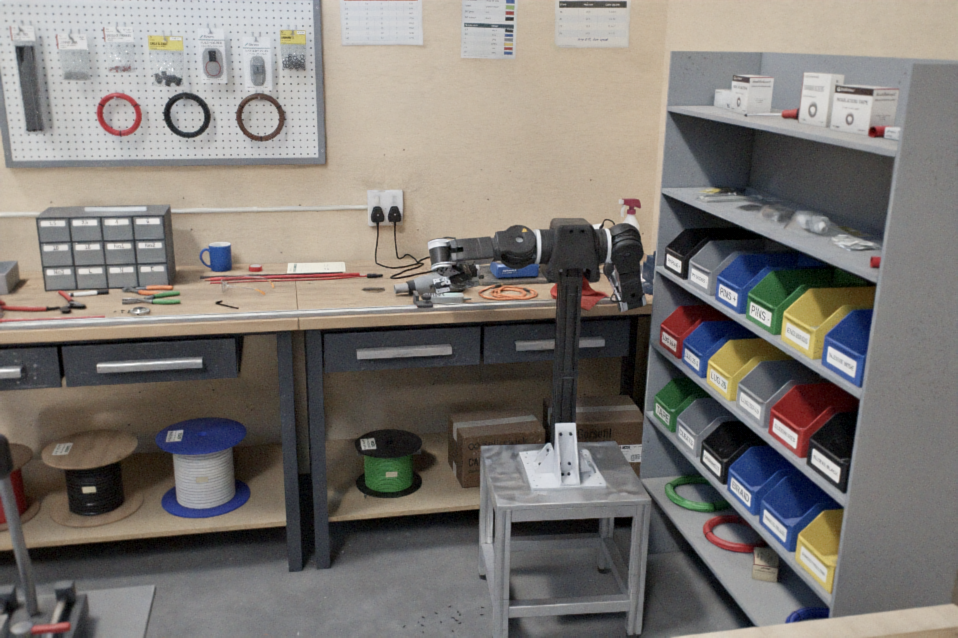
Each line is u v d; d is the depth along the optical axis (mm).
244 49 3234
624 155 3729
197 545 3304
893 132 1948
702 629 2878
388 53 3432
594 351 3125
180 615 2908
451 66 3491
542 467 2804
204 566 3176
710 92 2834
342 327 2894
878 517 2013
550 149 3661
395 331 2964
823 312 2260
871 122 2024
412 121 3522
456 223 3672
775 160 2783
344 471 3481
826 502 2436
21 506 3120
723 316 3025
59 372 2790
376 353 2937
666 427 2984
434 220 3651
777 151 2770
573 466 2783
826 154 2520
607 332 3114
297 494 3069
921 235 1829
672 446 3176
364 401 3814
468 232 3693
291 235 3556
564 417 2763
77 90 3256
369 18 3382
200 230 3483
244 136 3387
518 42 3515
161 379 2858
